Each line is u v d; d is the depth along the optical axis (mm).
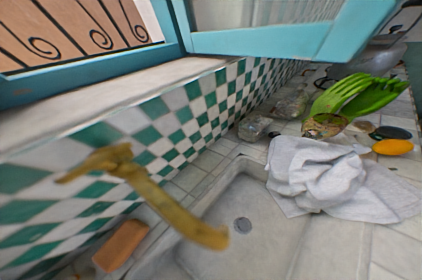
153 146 241
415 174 310
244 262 338
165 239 273
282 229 381
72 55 2594
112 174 141
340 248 256
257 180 501
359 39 134
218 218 420
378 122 453
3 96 190
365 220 252
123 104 175
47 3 2094
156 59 318
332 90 366
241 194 469
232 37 226
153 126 214
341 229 282
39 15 2101
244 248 358
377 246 227
